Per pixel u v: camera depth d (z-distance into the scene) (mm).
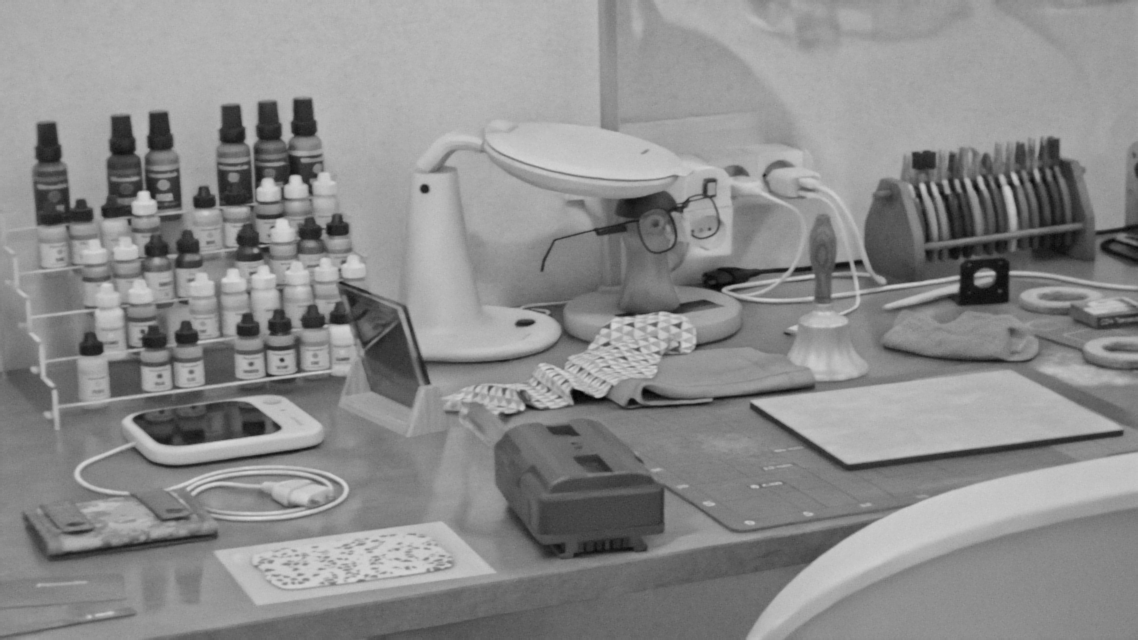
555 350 2768
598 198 2902
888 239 3013
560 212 2943
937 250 3001
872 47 3038
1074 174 3063
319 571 2168
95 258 2609
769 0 2975
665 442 2463
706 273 2996
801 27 2998
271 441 2453
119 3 2705
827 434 2451
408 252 2770
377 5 2807
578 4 2891
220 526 2282
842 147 3054
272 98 2789
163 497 2292
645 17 2924
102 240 2649
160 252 2632
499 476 2291
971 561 2117
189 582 2158
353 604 2106
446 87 2858
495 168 2901
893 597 2110
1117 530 2168
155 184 2686
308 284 2686
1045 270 3032
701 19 2950
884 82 3054
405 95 2843
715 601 3138
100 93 2720
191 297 2646
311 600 2115
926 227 3059
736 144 2994
